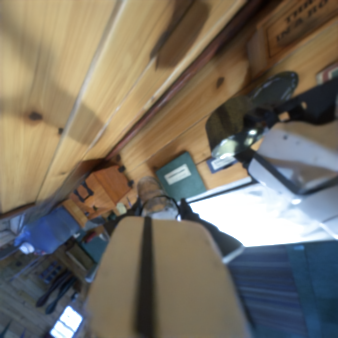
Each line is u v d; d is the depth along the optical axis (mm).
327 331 1401
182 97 355
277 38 226
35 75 127
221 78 304
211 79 312
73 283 3241
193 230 92
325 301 1225
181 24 179
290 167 133
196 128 378
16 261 2652
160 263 68
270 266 1287
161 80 277
